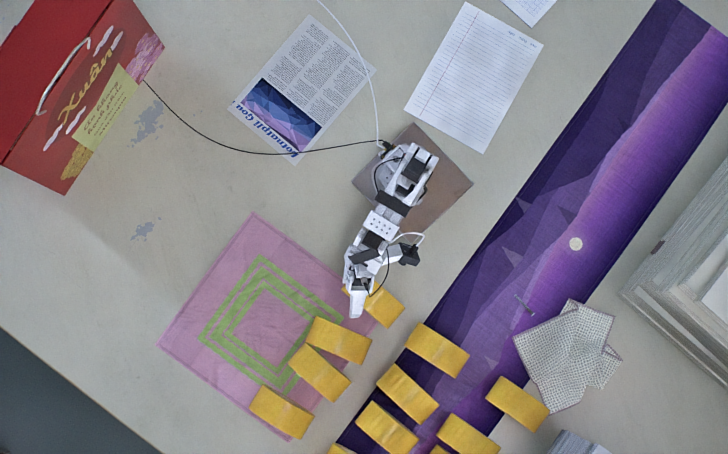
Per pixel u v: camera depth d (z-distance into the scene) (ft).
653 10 8.614
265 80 8.578
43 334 8.447
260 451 8.388
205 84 8.577
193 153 8.541
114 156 8.540
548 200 8.512
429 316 8.453
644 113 8.557
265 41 8.600
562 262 8.476
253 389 8.416
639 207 8.509
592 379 8.357
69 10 7.065
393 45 8.597
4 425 10.870
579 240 8.492
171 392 8.418
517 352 8.434
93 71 7.510
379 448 8.386
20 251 8.490
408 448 8.112
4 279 8.476
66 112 7.505
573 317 8.379
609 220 8.502
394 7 8.618
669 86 8.571
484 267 8.478
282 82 8.577
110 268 8.481
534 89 8.574
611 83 8.574
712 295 6.615
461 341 8.440
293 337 8.443
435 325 8.449
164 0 8.623
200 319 8.452
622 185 8.520
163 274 8.478
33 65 7.041
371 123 8.556
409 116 8.560
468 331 8.445
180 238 8.497
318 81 8.577
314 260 8.482
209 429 8.399
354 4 8.619
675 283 7.021
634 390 8.417
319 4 8.619
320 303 8.460
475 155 8.539
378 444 8.388
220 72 8.583
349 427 8.397
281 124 8.555
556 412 8.388
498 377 8.422
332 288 8.468
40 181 7.832
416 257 7.881
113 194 8.520
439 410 8.404
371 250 7.674
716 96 8.568
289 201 8.516
